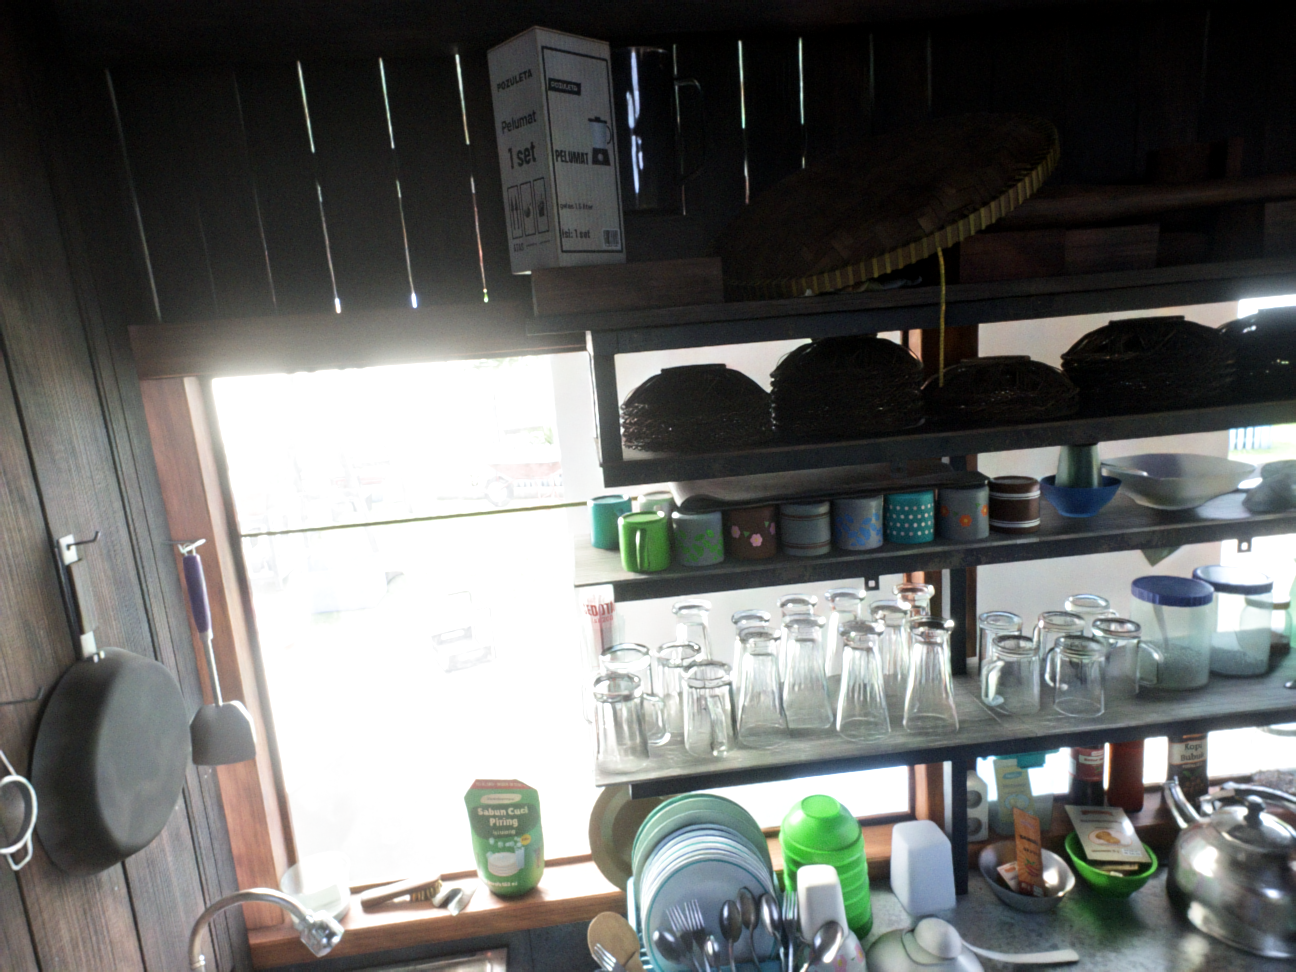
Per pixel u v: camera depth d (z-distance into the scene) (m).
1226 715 1.231
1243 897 1.331
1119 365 1.180
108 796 0.999
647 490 1.836
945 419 1.195
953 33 1.327
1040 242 1.027
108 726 1.008
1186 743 1.597
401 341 1.285
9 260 0.997
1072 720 1.235
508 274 1.334
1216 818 1.416
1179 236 1.126
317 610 5.725
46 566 1.008
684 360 1.785
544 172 0.922
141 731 1.077
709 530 1.125
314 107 1.260
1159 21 1.356
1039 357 1.840
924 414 1.237
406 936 1.477
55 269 1.082
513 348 1.303
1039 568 1.942
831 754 1.188
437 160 1.291
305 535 7.051
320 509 8.605
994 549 1.153
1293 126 1.411
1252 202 1.078
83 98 1.191
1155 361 1.161
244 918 1.440
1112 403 1.198
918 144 1.078
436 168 1.293
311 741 2.199
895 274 1.174
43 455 1.021
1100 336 1.232
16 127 1.038
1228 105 1.393
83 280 1.140
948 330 1.411
